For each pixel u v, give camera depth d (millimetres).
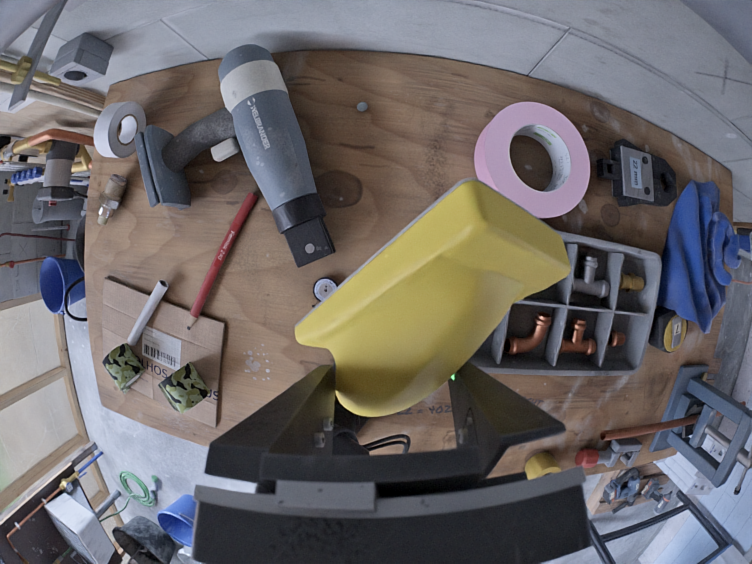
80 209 1255
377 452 437
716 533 765
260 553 58
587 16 195
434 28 296
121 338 430
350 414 401
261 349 422
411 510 66
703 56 146
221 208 399
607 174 345
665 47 176
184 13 243
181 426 451
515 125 323
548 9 209
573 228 381
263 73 312
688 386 387
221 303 417
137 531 1430
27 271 1082
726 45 104
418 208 389
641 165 332
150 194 321
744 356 1222
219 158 348
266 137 317
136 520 1545
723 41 103
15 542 460
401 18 284
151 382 437
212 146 356
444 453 71
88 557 911
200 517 64
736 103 170
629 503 1235
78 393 1489
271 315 415
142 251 413
